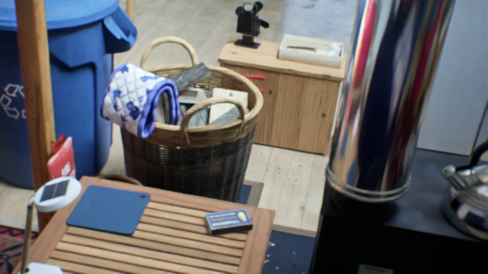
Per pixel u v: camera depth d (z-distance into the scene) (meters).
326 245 1.594
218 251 1.588
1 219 2.287
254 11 2.815
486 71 2.746
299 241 2.330
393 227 1.522
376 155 1.413
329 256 1.610
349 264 1.612
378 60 1.308
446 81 2.794
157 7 4.283
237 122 2.035
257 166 2.746
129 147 2.137
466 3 2.610
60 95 2.259
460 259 1.546
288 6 4.548
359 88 1.364
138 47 3.695
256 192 2.562
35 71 1.626
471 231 1.506
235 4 4.479
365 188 1.462
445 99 2.837
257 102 2.166
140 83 1.928
